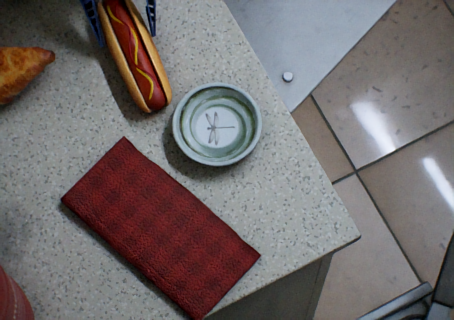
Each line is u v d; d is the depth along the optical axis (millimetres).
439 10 2283
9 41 1333
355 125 2209
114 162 1277
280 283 1292
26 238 1260
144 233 1250
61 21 1340
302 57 2240
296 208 1267
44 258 1253
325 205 1267
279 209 1266
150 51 1293
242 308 1314
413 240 2138
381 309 1257
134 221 1254
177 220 1257
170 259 1242
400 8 2285
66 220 1266
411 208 2157
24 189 1277
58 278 1246
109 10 1311
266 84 1312
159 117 1301
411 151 2192
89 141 1294
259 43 2250
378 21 2276
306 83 2223
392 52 2255
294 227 1260
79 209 1258
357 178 2177
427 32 2268
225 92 1292
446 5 2288
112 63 1323
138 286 1242
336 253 2133
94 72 1319
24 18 1342
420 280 2116
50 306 1236
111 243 1248
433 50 2256
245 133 1283
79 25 1338
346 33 2254
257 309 1367
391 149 2194
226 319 1327
